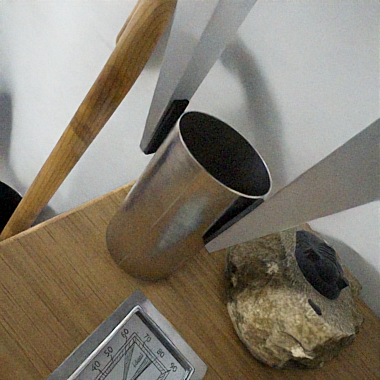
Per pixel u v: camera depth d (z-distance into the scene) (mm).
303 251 152
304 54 209
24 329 100
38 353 98
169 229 108
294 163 242
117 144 350
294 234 171
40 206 283
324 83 209
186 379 109
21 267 111
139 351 109
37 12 339
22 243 117
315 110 219
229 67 242
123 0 272
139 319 117
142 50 181
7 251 112
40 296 109
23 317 102
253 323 137
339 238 246
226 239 101
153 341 115
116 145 352
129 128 330
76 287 119
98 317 116
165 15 186
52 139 421
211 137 129
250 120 249
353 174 63
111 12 284
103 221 147
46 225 128
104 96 190
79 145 222
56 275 117
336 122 214
